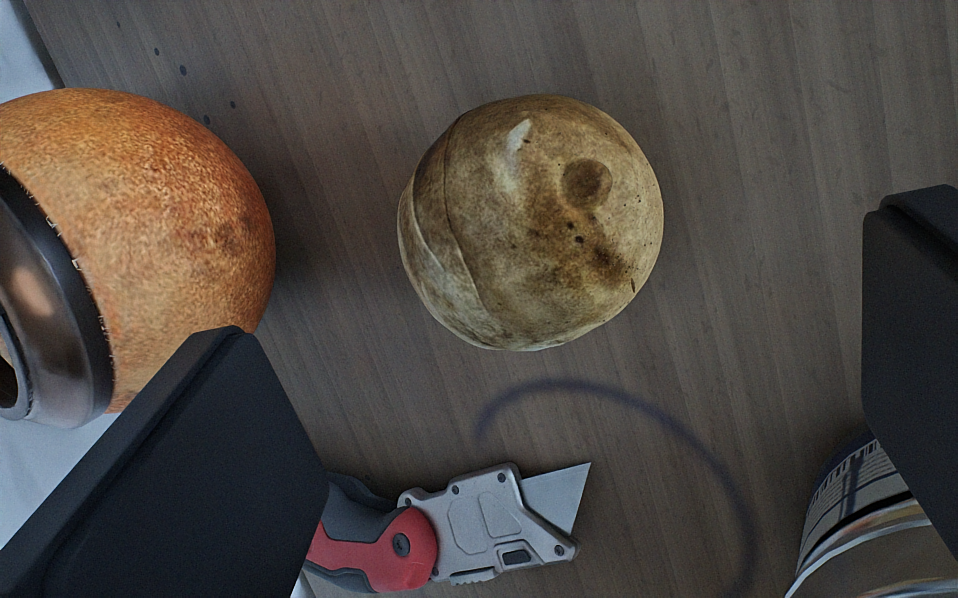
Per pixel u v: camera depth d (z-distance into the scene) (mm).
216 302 158
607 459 169
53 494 57
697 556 166
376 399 211
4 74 240
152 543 59
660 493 164
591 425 167
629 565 180
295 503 84
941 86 101
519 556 179
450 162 109
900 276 61
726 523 157
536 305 108
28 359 137
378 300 191
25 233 130
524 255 103
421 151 160
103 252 138
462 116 118
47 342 135
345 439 230
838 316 123
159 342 151
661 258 138
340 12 156
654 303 143
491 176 103
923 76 102
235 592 69
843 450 126
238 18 175
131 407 68
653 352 148
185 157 155
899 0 100
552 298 106
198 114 201
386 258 182
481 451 194
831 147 113
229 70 185
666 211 133
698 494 158
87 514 56
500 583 216
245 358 79
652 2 118
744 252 128
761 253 126
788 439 139
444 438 201
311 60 167
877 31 103
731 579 163
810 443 137
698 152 125
